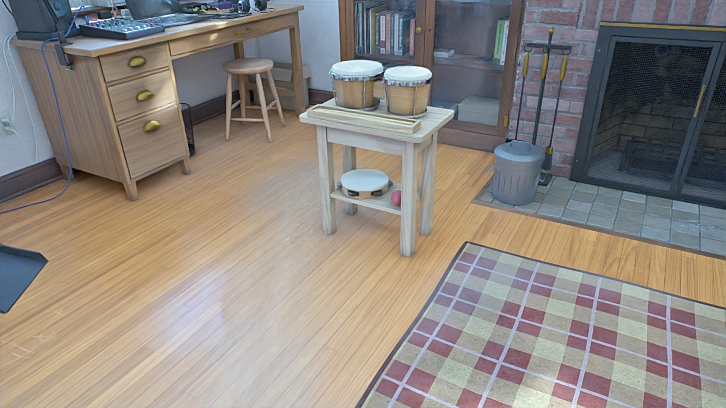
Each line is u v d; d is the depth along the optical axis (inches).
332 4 135.49
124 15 108.27
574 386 56.80
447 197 97.72
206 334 65.76
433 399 55.61
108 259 81.58
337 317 68.04
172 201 98.83
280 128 134.37
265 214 93.43
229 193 101.33
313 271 77.38
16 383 59.39
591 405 54.53
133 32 91.43
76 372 60.62
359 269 77.57
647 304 68.73
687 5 81.87
